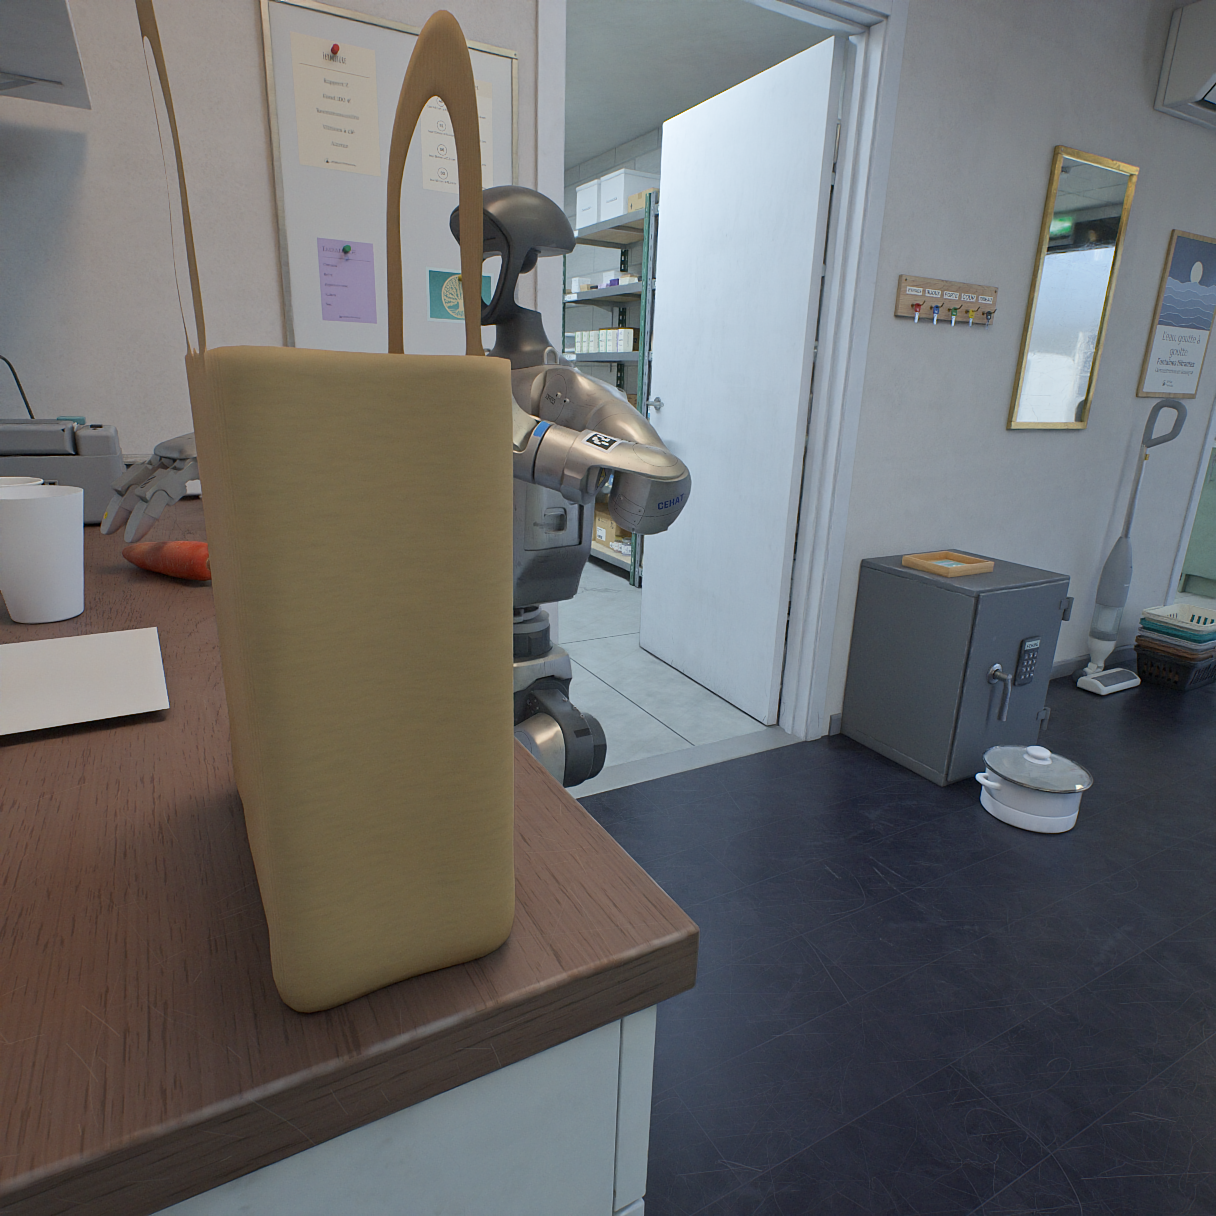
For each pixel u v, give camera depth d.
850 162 2.120
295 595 0.228
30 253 1.299
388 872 0.271
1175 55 2.511
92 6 1.256
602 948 0.308
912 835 2.043
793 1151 1.189
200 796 0.407
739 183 2.483
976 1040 1.404
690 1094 1.278
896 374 2.336
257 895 0.332
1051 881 1.871
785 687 2.614
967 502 2.655
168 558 0.793
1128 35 2.437
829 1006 1.469
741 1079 1.309
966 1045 1.393
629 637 3.533
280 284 1.489
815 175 2.188
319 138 1.448
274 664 0.231
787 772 2.352
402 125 0.324
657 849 1.943
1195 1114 1.274
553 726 0.957
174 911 0.321
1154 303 2.877
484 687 0.267
